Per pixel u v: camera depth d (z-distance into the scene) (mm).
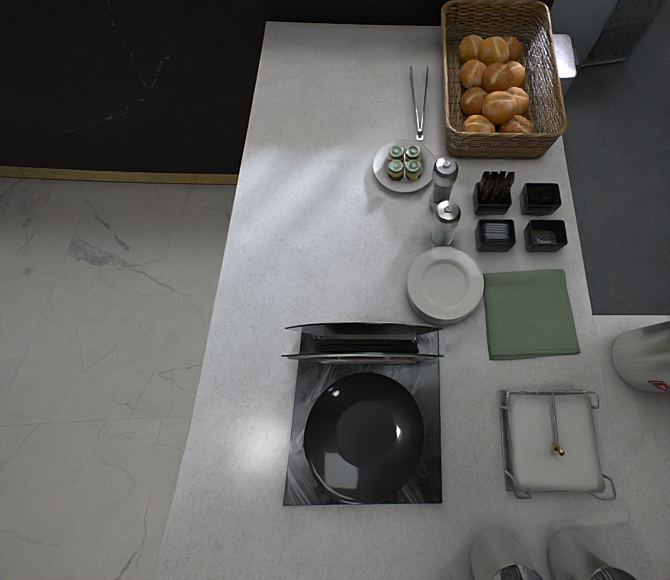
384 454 655
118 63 1206
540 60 1022
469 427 692
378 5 1008
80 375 1559
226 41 1115
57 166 1761
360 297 776
